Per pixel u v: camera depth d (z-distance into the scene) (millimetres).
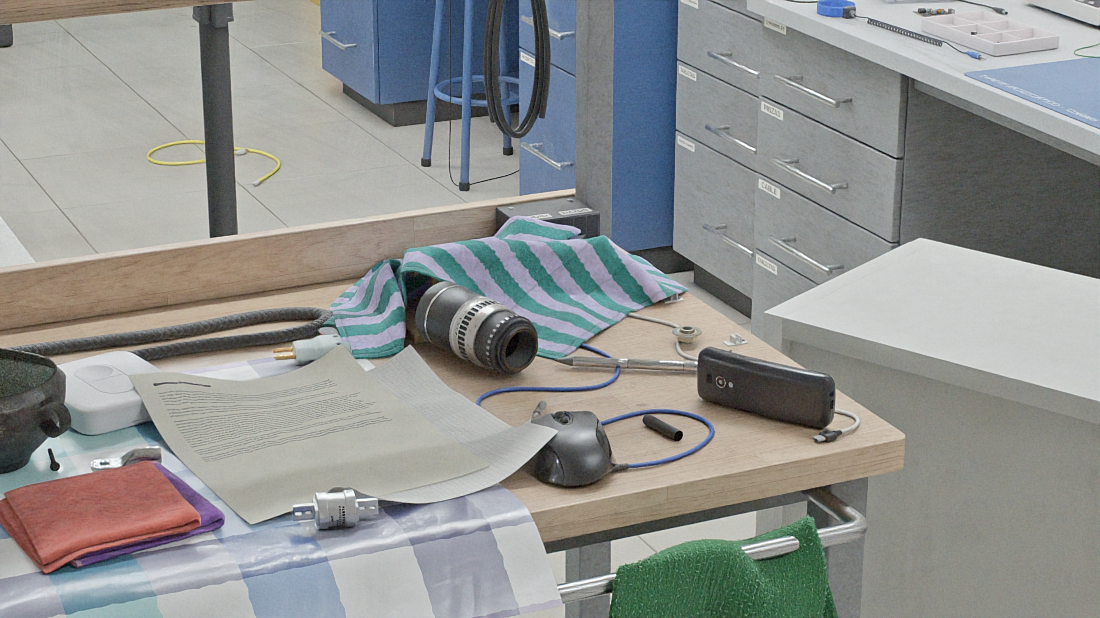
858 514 1905
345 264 2322
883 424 1977
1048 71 3457
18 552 1739
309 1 7556
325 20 6316
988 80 3405
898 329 2525
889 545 2575
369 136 6024
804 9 3859
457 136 6024
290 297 2279
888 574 2587
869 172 3752
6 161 5811
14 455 1854
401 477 1867
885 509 2565
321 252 2306
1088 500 2392
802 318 2557
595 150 2366
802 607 1855
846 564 2025
